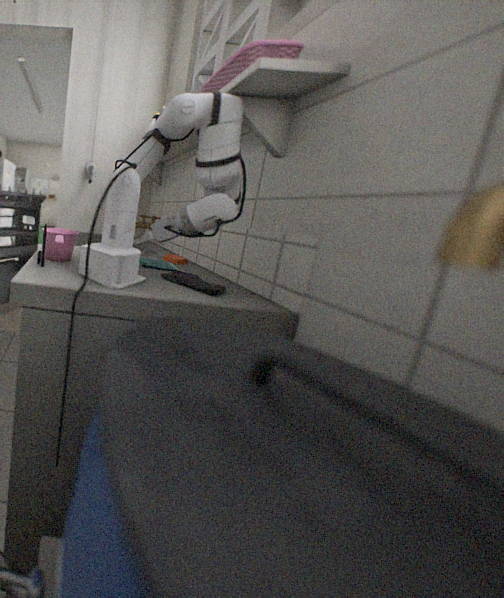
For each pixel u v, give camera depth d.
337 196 0.380
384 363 0.305
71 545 0.186
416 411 0.194
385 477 0.135
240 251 0.578
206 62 0.917
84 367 0.458
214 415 0.169
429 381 0.267
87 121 1.311
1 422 0.947
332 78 0.396
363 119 0.356
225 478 0.130
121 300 0.437
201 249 0.752
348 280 0.354
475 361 0.239
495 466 0.152
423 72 0.297
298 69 0.385
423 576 0.098
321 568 0.099
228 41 0.791
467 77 0.262
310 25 0.458
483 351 0.235
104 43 1.229
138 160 0.592
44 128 3.975
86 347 0.452
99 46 1.260
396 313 0.299
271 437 0.154
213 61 0.900
